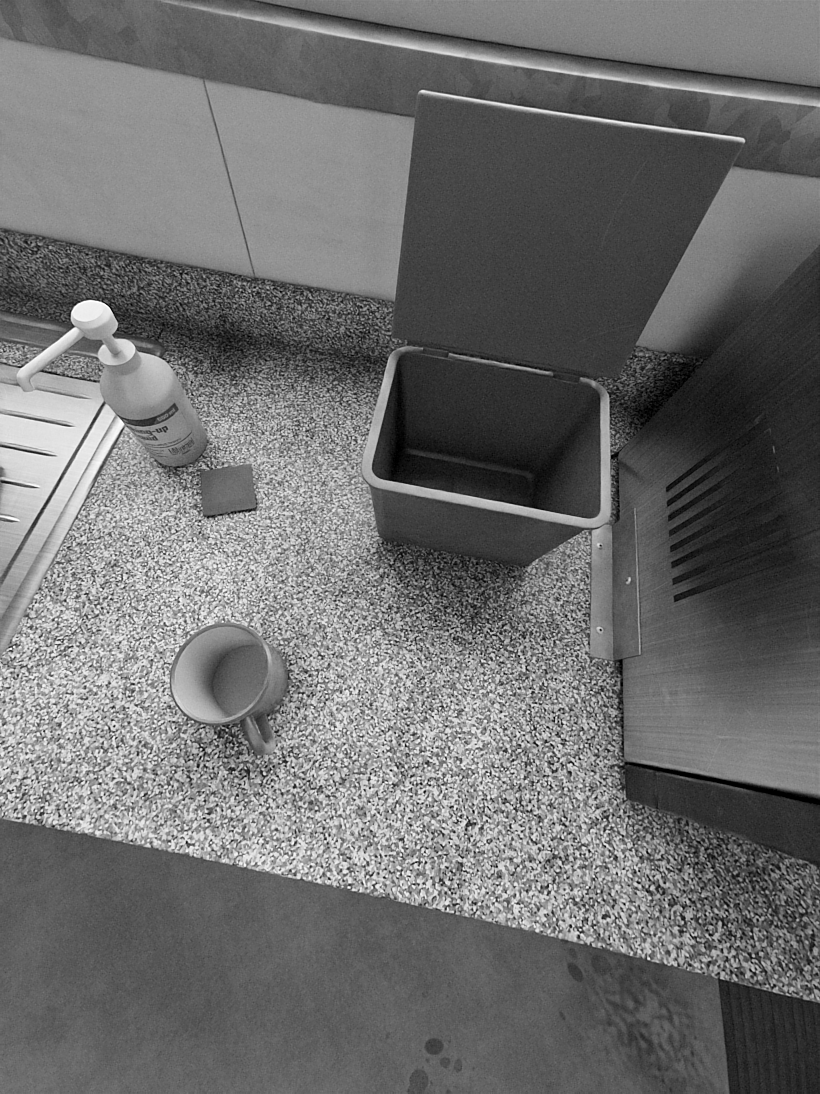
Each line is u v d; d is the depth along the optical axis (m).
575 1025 1.014
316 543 0.492
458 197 0.319
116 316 0.612
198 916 1.054
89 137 0.429
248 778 0.398
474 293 0.364
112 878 1.075
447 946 1.055
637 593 0.435
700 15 0.307
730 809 0.284
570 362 0.391
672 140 0.283
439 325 0.387
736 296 0.448
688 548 0.374
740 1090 0.984
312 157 0.406
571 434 0.453
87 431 0.535
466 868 0.379
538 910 0.370
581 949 1.066
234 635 0.391
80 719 0.410
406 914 1.074
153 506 0.500
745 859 0.393
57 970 1.008
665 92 0.325
